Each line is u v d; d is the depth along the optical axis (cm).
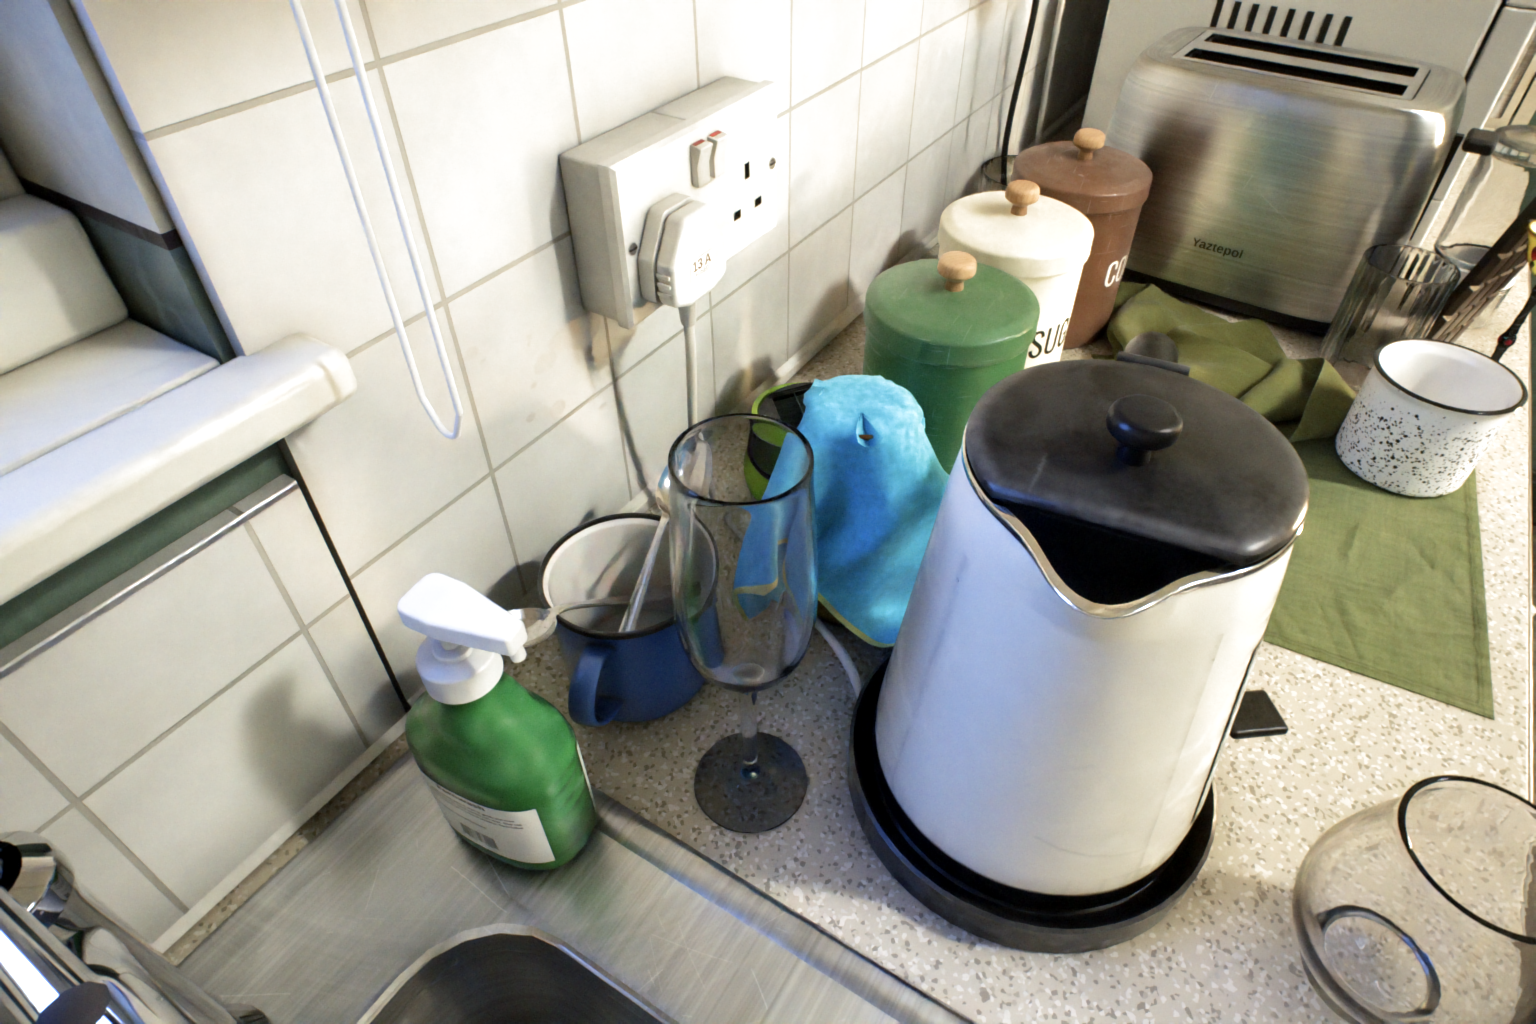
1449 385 64.5
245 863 42.2
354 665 43.7
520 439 48.2
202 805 39.0
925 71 75.2
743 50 52.7
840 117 65.6
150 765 36.1
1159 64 75.1
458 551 47.2
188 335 33.8
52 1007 19.3
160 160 28.6
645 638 44.3
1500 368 61.5
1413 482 62.0
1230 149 74.3
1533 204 63.3
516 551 51.4
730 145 48.9
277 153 31.7
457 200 39.0
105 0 25.9
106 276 33.9
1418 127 67.3
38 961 20.1
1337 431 68.8
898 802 42.0
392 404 40.0
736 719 49.2
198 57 28.5
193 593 35.0
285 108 31.3
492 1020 44.9
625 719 48.5
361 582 42.2
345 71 32.7
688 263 45.5
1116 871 37.9
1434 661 52.5
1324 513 61.8
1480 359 62.5
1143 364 36.2
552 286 46.0
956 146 87.5
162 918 39.3
